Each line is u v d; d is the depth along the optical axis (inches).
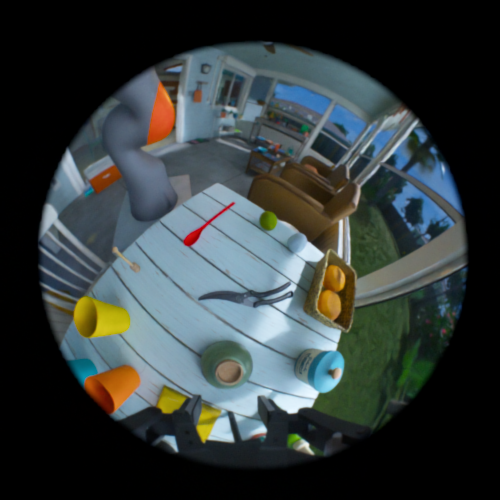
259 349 10.17
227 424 5.41
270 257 15.22
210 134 99.94
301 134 89.42
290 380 9.15
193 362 8.00
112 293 7.75
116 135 4.91
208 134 97.97
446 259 3.89
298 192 32.83
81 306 3.60
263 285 13.34
